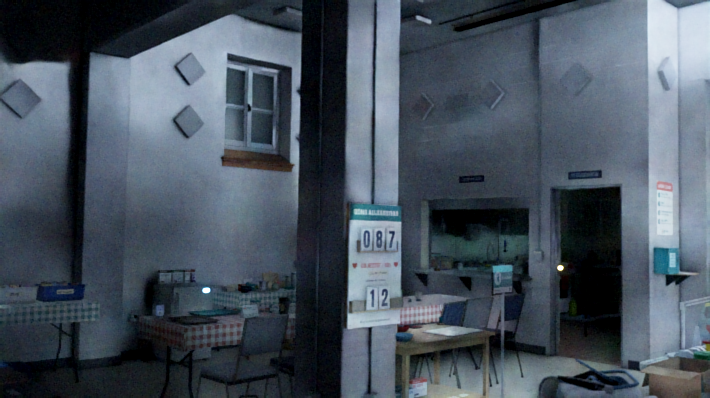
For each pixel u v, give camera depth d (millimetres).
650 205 7226
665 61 7472
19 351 6569
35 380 6254
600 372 2193
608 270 10366
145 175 7504
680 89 7793
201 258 7952
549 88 8181
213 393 5878
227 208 8212
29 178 6675
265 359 7469
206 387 6097
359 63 3936
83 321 6780
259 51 8596
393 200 4100
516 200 8679
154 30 6167
